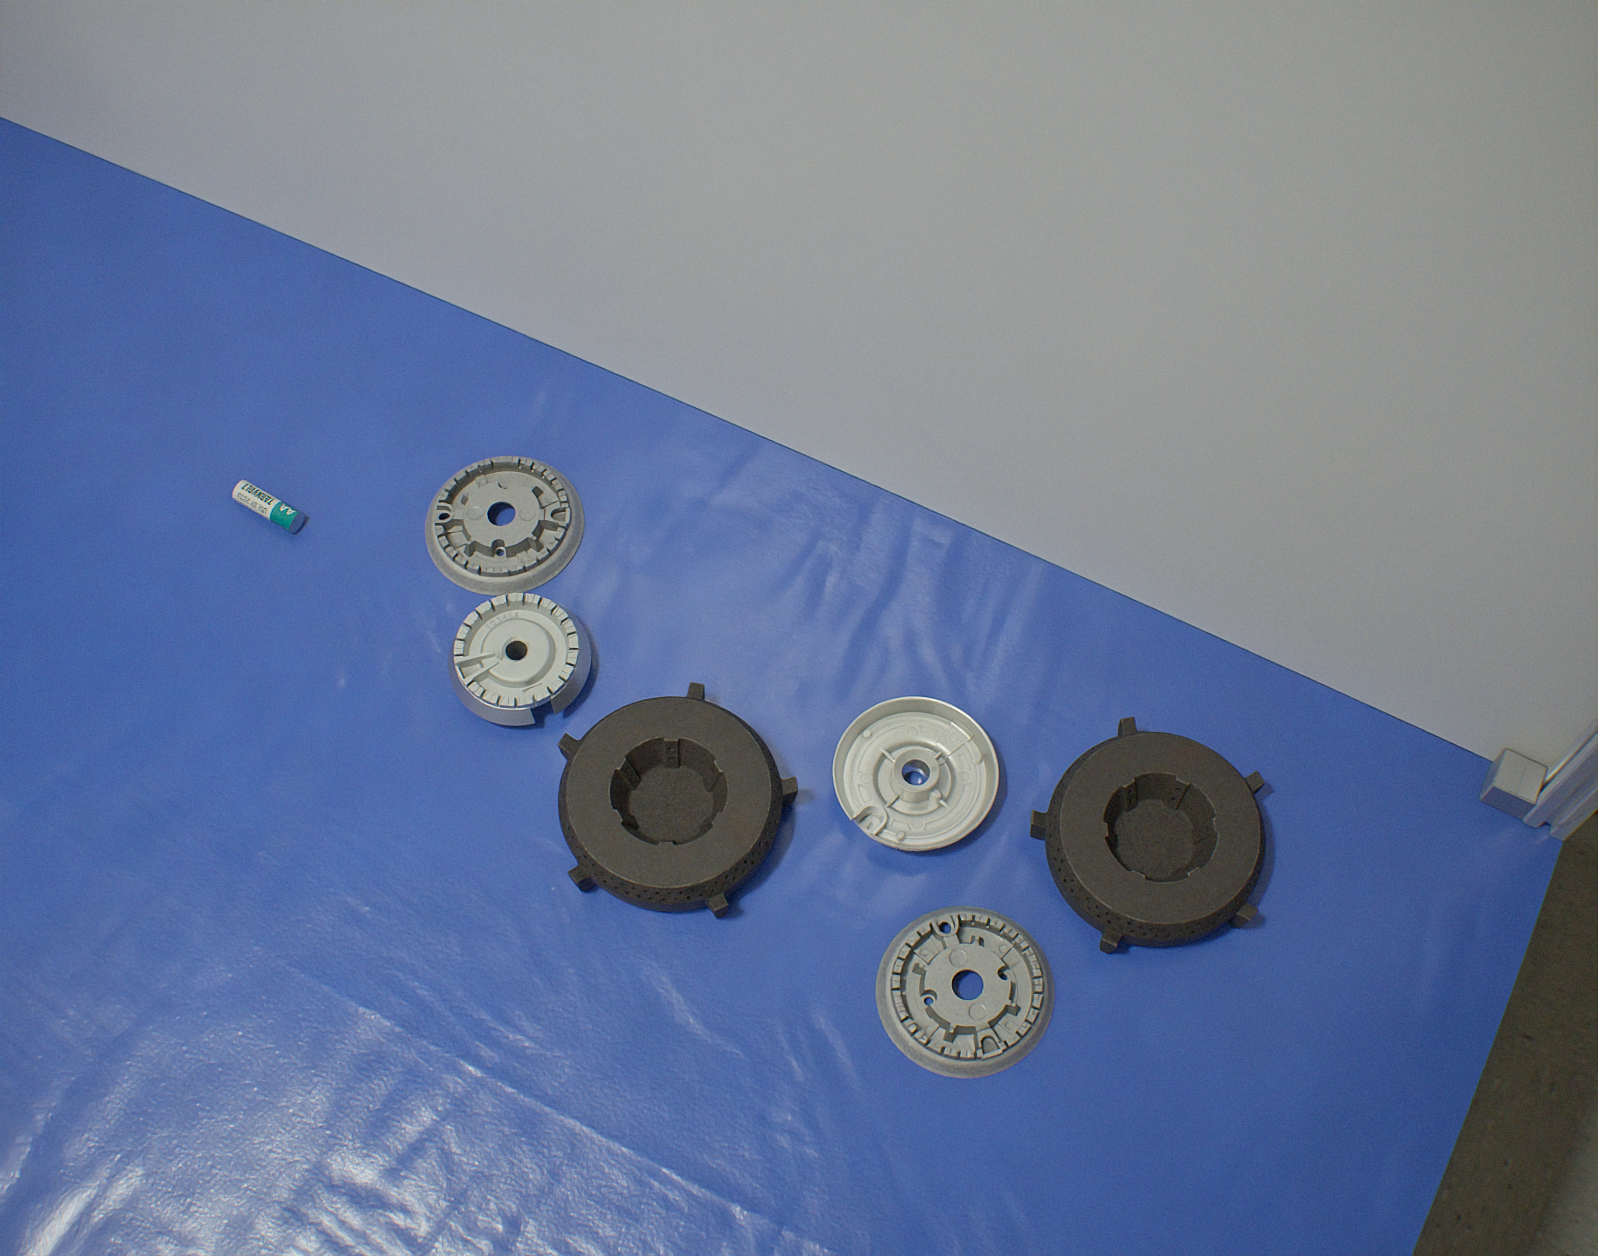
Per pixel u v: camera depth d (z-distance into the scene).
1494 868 1.070
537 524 1.164
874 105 0.883
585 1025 1.036
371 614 1.152
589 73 0.967
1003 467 1.099
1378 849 1.077
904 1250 0.978
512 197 1.107
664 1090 1.020
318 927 1.062
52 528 1.183
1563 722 1.027
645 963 1.052
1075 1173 0.996
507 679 1.103
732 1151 1.004
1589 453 0.833
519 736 1.115
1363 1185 0.988
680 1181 0.997
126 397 1.227
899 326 1.029
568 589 1.159
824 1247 0.980
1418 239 0.779
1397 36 0.692
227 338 1.247
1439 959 1.046
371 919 1.065
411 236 1.205
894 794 1.091
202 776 1.105
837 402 1.128
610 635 1.145
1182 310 0.900
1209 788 1.056
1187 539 1.067
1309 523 0.994
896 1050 1.029
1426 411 0.870
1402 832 1.081
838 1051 1.029
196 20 1.101
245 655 1.141
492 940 1.059
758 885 1.073
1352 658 1.084
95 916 1.065
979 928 1.056
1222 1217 0.983
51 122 1.312
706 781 1.080
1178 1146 1.001
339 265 1.273
